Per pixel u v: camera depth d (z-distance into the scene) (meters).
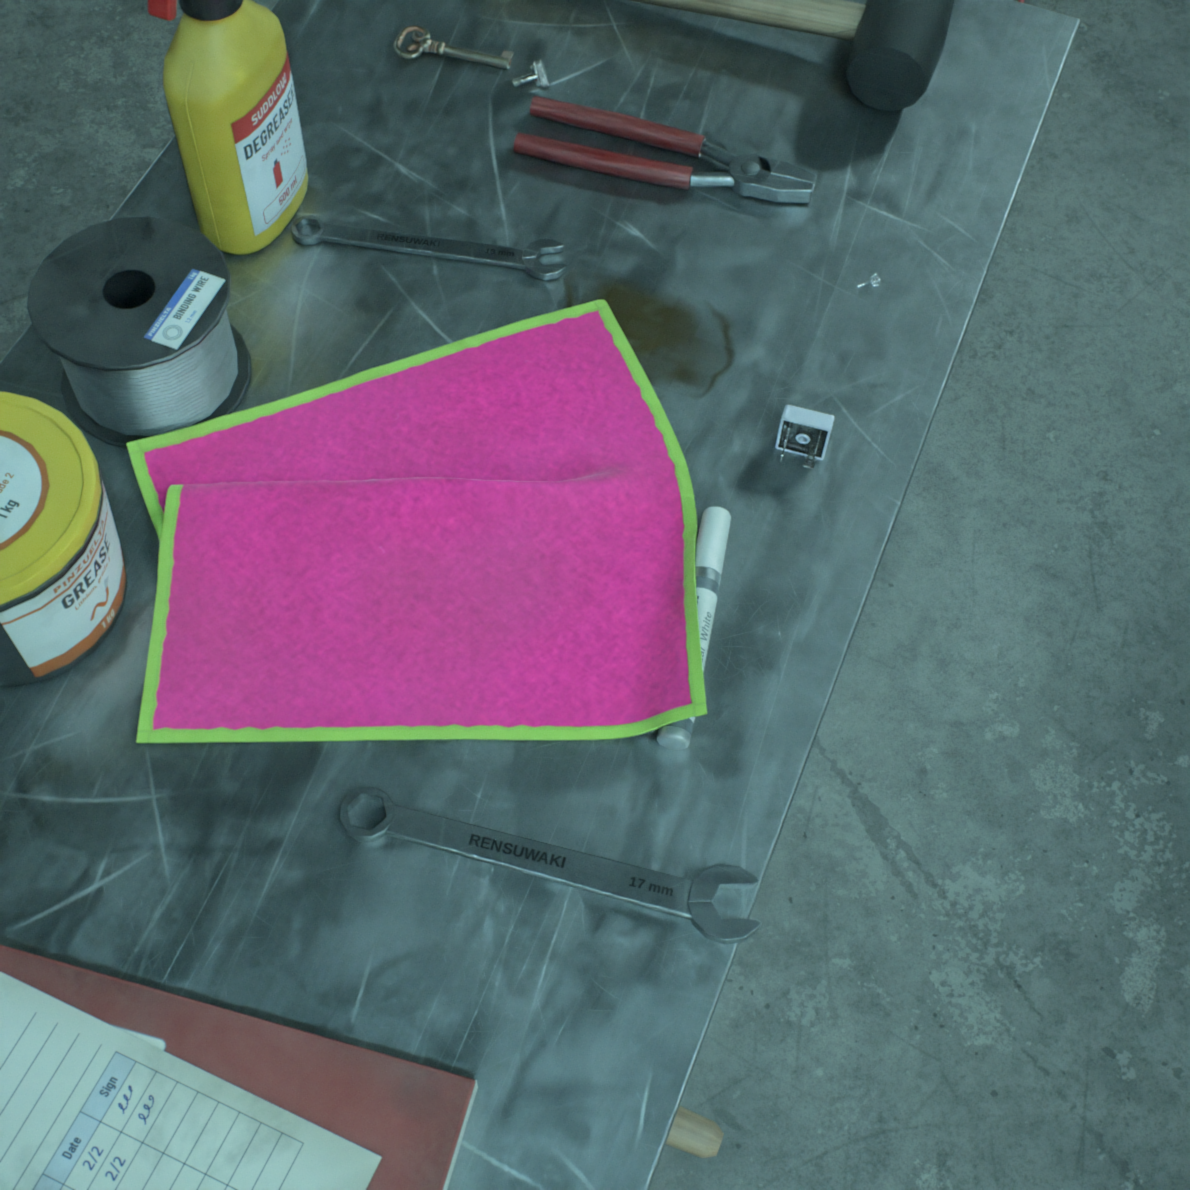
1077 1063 1.563
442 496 0.883
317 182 1.019
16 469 0.780
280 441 0.912
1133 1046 1.573
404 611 0.857
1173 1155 1.521
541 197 1.017
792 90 1.073
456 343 0.952
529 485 0.879
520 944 0.767
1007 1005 1.591
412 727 0.822
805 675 0.846
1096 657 1.796
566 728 0.824
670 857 0.792
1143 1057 1.568
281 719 0.823
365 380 0.935
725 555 0.883
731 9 1.076
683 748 0.818
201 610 0.854
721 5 1.076
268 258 0.985
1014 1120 1.534
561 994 0.756
